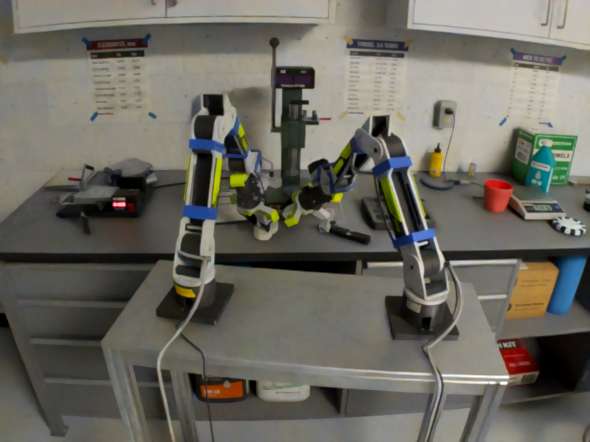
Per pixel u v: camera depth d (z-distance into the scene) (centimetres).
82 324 142.9
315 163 125.5
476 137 198.0
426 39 177.8
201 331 93.1
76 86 175.2
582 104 193.8
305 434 177.6
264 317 98.3
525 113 194.0
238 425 180.5
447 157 201.3
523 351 190.6
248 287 108.6
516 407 189.6
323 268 199.0
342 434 178.0
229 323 95.9
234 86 181.2
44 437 164.8
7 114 177.0
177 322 95.3
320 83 183.2
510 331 160.7
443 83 186.4
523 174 191.7
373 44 177.3
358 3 170.1
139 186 157.7
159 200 163.2
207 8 138.3
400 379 84.7
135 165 178.5
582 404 188.6
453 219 155.8
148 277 110.8
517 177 196.6
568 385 181.2
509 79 186.8
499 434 176.3
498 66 184.3
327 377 86.0
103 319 142.5
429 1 141.8
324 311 100.9
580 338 176.0
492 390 84.0
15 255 125.4
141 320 95.2
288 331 94.2
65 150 186.6
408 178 97.7
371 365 85.5
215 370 88.0
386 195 96.5
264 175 133.2
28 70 170.0
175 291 97.8
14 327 141.8
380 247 135.8
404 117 191.7
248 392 174.2
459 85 187.1
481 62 183.2
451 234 145.1
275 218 127.2
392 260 139.6
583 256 157.5
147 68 174.7
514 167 198.8
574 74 187.2
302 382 87.2
